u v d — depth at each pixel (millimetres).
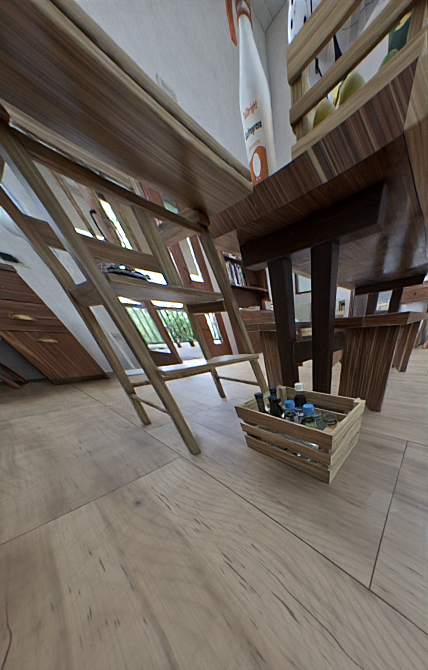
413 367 1795
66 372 1624
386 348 775
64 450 761
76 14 298
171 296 639
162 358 2149
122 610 325
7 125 376
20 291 1411
